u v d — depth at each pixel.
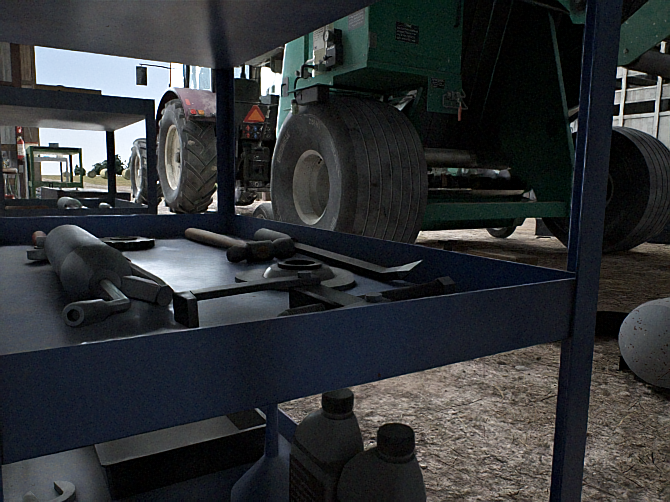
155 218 1.085
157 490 0.814
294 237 0.907
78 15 0.758
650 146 4.336
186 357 0.272
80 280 0.461
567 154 4.405
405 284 0.638
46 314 0.474
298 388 0.309
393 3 2.615
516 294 0.400
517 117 4.808
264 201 14.027
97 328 0.433
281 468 0.767
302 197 3.416
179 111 7.167
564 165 4.434
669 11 2.086
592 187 0.428
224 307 0.510
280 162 3.462
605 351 1.951
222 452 0.863
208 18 0.762
